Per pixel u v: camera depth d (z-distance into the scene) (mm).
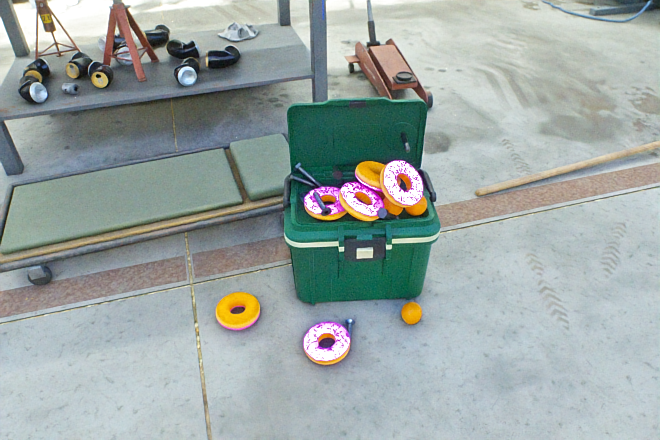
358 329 1192
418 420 1009
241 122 2014
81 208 1416
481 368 1102
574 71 2369
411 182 1100
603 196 1589
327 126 1168
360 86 2264
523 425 996
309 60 1946
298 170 1214
